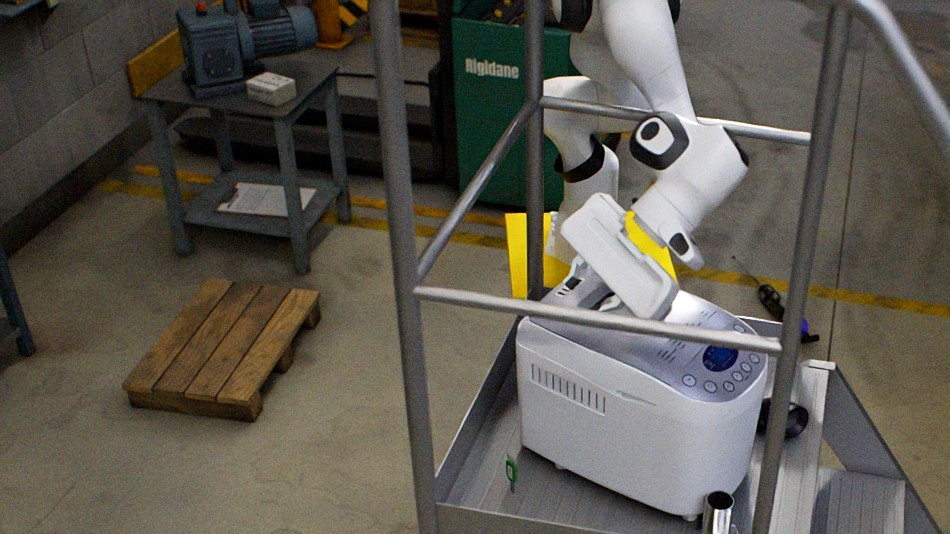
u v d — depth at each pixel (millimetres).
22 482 3168
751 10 6608
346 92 5301
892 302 4298
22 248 4075
